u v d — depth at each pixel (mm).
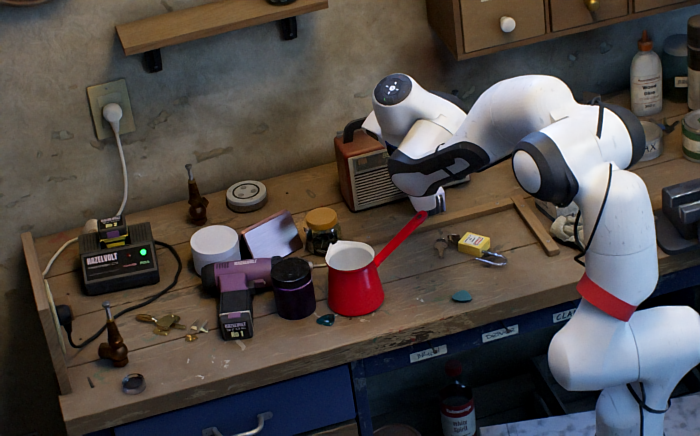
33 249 2936
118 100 3205
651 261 2500
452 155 2696
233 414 2955
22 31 3079
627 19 3231
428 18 3305
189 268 3164
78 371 2942
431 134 2824
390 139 2934
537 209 3194
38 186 3264
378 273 3082
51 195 3283
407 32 3317
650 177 3241
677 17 3482
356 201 3231
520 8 3147
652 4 3227
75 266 3213
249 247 3116
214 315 3033
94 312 3082
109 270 3112
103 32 3128
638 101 3407
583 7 3186
